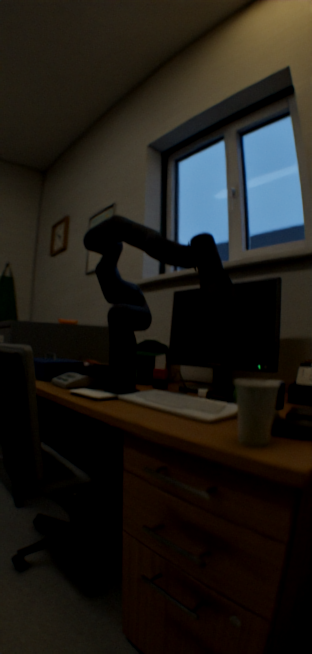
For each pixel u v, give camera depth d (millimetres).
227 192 1588
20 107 2161
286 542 408
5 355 959
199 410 745
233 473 496
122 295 1122
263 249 1397
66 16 1354
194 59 1554
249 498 467
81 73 1846
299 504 423
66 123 2427
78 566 1059
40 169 3203
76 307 2419
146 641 626
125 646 683
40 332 1710
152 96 1847
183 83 1621
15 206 3063
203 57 1498
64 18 1367
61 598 868
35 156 2932
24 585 907
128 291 1141
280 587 409
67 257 2605
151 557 634
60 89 1998
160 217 1921
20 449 899
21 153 2854
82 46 1598
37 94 2030
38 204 3234
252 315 1056
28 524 1329
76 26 1434
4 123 2346
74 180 2638
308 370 908
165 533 606
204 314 868
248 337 1057
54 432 1746
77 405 872
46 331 1734
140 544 666
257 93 1315
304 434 527
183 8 1312
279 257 1129
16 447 938
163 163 1949
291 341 1127
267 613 407
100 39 1548
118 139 2127
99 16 1371
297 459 432
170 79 1714
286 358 1139
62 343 1798
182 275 1518
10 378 923
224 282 884
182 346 1286
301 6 1013
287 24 1080
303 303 1096
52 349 1756
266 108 1366
